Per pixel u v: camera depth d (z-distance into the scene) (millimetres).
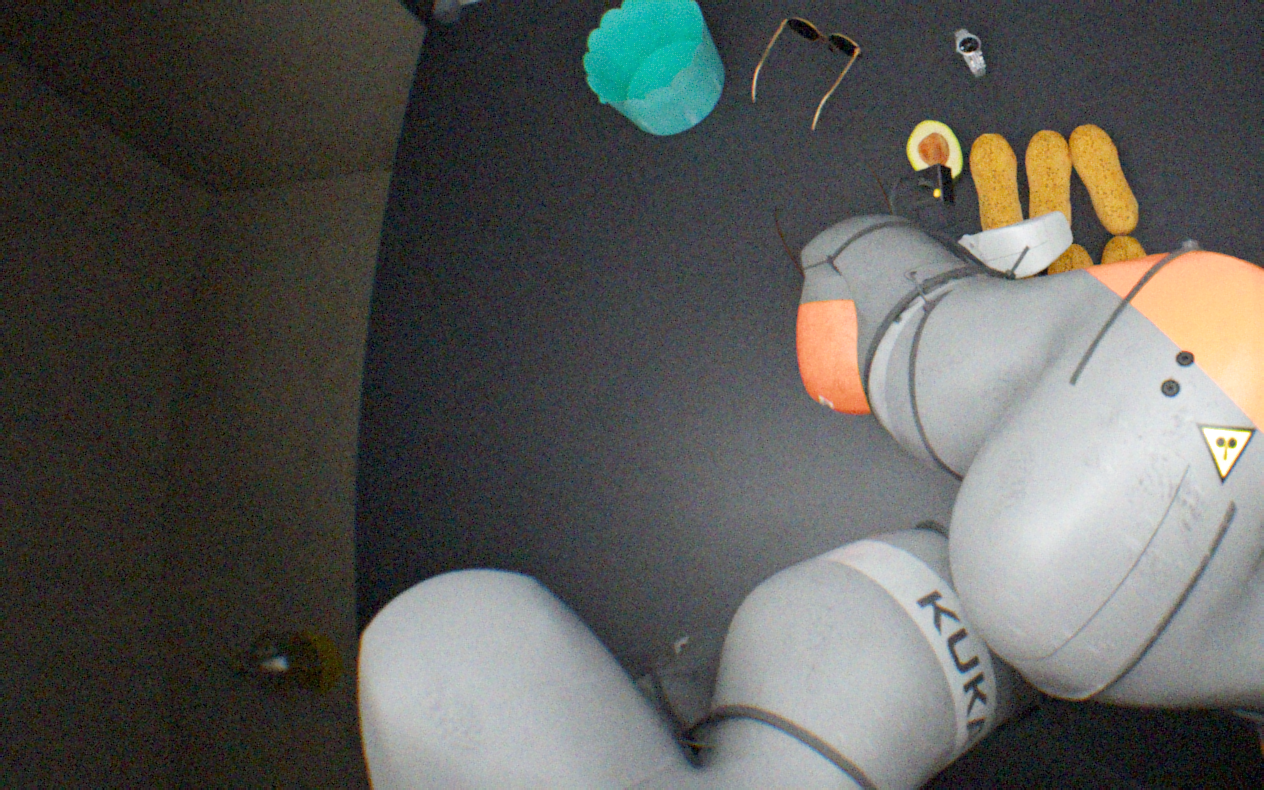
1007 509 321
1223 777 783
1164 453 316
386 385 959
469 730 192
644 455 946
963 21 1243
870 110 1174
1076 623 299
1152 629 306
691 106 1121
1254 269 389
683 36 1213
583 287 1044
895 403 491
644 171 1126
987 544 319
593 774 207
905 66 1207
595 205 1100
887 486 944
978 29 1236
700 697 667
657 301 1040
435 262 1050
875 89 1189
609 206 1100
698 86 1109
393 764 174
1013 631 305
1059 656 301
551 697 220
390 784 171
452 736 188
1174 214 1107
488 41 1230
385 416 938
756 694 306
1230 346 342
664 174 1124
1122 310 380
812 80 1195
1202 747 802
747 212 1101
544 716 212
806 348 663
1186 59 1216
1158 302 373
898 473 951
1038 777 786
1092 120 1170
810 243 692
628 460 941
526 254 1063
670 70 1199
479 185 1110
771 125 1161
